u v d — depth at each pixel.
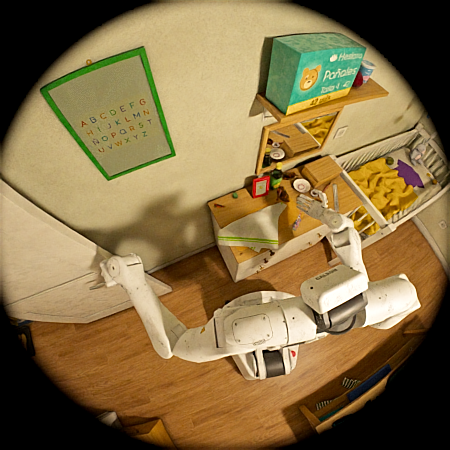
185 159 0.908
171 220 1.301
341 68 0.611
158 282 1.499
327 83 0.648
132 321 1.749
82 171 0.723
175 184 1.023
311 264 1.930
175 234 1.491
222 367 1.579
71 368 1.559
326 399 1.429
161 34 0.469
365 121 1.256
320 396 1.444
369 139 1.512
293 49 0.516
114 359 1.609
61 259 0.719
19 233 0.500
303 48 0.518
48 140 0.566
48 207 0.779
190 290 1.859
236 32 0.536
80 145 0.622
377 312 0.417
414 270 1.851
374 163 1.647
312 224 1.187
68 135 0.587
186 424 1.387
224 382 1.529
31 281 0.758
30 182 0.647
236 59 0.613
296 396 1.458
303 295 0.432
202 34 0.509
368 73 0.756
